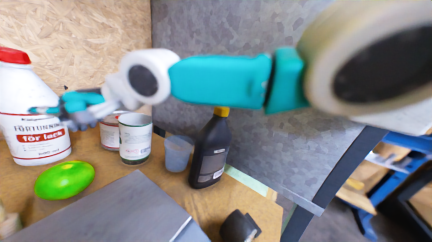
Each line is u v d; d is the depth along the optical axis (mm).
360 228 1564
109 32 483
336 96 135
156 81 172
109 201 262
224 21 444
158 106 676
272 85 152
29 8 375
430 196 1689
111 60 509
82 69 462
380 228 1636
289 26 378
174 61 195
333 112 145
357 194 1618
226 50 461
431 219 1547
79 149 411
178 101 611
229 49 456
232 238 252
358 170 1844
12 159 364
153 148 461
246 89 160
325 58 121
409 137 1359
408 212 1586
